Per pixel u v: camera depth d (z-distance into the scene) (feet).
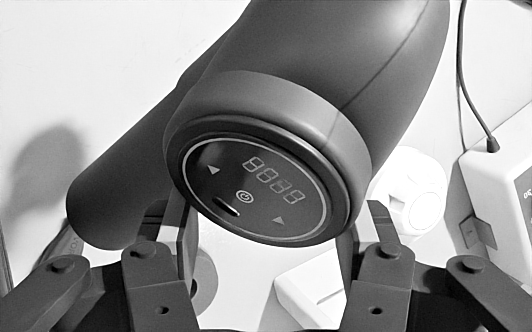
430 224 2.027
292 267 2.043
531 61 2.231
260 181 0.515
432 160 2.046
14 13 1.429
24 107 1.506
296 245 0.573
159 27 1.590
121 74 1.585
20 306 0.436
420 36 0.483
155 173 0.776
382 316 0.400
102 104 1.588
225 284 1.944
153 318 0.398
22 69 1.476
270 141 0.476
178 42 1.625
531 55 2.221
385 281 0.464
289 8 0.511
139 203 0.836
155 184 0.789
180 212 0.568
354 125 0.498
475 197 2.242
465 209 2.328
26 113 1.512
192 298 1.813
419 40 0.483
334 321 1.779
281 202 0.527
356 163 0.494
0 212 1.561
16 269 1.627
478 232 2.366
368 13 0.476
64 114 1.554
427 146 2.138
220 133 0.487
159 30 1.593
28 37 1.459
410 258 0.492
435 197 1.997
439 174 2.071
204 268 1.801
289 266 2.036
